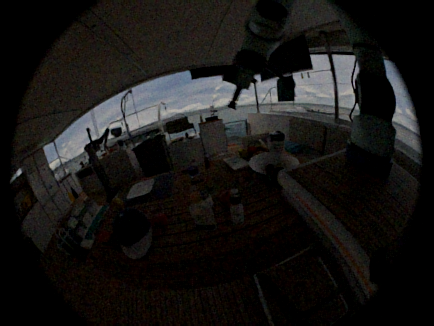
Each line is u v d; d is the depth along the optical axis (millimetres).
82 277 399
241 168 732
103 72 833
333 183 158
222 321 357
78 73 482
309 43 707
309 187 171
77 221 1002
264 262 388
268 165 590
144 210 531
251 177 640
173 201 570
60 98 542
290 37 802
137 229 353
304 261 551
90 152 1489
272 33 103
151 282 323
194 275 311
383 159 95
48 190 949
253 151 876
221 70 2045
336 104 805
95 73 732
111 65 801
